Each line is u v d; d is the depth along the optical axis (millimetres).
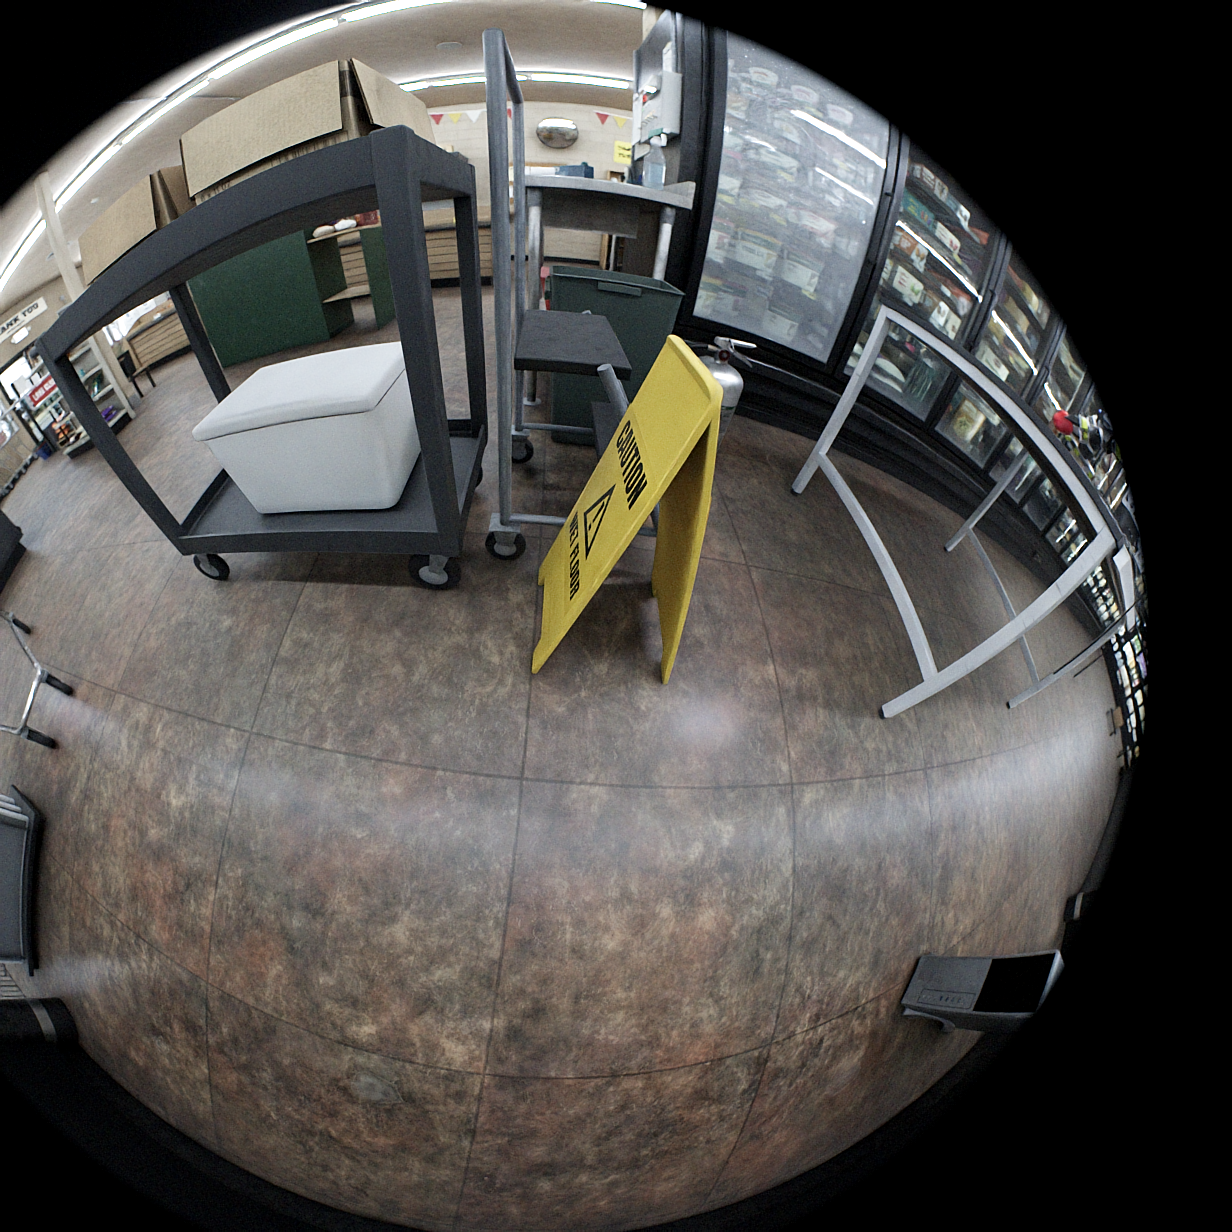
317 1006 460
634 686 760
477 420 856
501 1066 408
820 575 898
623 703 744
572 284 683
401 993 487
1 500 2528
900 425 969
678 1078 352
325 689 779
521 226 493
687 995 452
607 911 554
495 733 725
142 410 2116
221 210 164
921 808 531
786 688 736
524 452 1076
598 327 603
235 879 576
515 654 806
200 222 168
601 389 970
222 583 947
